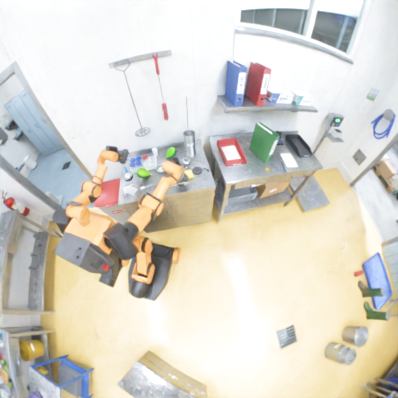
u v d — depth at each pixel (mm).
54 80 667
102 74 782
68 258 534
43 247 1577
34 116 2123
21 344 715
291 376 931
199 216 1670
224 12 572
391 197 2031
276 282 1572
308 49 762
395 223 1716
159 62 825
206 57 847
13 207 1291
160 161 1374
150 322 1400
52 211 1936
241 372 1056
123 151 1080
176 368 1115
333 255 1645
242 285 1593
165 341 1288
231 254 1789
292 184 2170
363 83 945
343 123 1507
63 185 2481
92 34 530
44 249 1563
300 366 981
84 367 1000
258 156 1317
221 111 1273
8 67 396
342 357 744
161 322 1404
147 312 1460
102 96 919
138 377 838
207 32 690
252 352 1175
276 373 990
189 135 1270
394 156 2814
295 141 1462
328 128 1456
